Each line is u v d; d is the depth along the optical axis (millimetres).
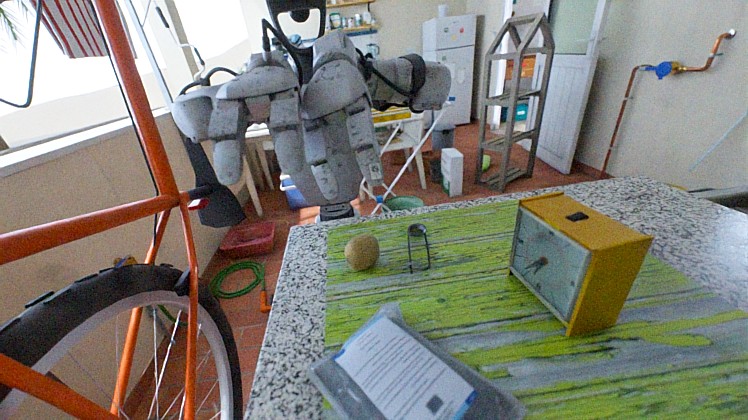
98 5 501
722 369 230
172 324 1434
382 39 4256
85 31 1027
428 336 288
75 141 1077
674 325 268
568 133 2401
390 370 232
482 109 2238
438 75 445
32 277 864
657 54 1814
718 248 347
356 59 382
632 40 1951
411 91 456
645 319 276
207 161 761
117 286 421
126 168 1293
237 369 742
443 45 3796
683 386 223
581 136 2487
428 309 318
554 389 232
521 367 251
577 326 263
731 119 1515
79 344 972
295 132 264
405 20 4169
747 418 202
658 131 1874
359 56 408
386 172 3073
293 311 340
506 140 2164
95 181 1126
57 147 1004
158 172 585
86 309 370
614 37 2071
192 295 547
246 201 2667
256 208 2476
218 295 1667
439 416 201
